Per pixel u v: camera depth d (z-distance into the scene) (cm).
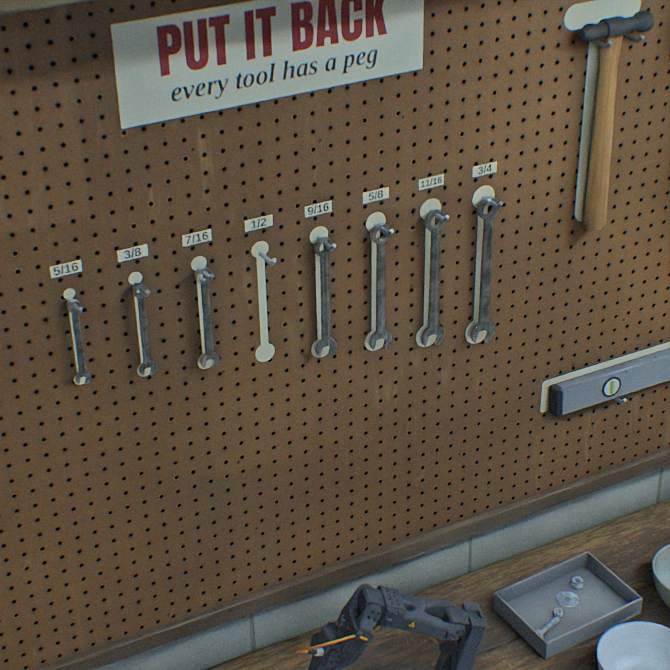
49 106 161.7
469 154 193.8
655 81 203.5
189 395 190.9
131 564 200.3
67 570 195.4
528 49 190.0
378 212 191.1
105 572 198.8
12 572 191.0
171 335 184.8
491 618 227.9
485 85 189.5
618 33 191.2
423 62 183.0
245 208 180.8
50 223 168.8
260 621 220.5
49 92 160.9
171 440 193.1
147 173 171.8
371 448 211.7
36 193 166.1
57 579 195.3
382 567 227.8
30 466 184.2
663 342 231.5
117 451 189.7
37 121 161.9
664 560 232.7
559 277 213.2
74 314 174.3
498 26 185.9
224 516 204.3
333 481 211.2
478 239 201.9
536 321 215.3
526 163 199.4
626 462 241.8
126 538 197.6
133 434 189.6
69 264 172.6
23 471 184.0
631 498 249.9
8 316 172.1
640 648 217.3
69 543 193.3
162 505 197.8
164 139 170.6
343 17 174.2
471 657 192.1
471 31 184.2
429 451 217.8
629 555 240.9
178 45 165.6
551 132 198.8
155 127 169.3
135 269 177.4
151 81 166.1
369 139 184.8
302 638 224.5
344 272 193.3
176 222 177.0
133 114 167.1
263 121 176.0
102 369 182.3
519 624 223.6
